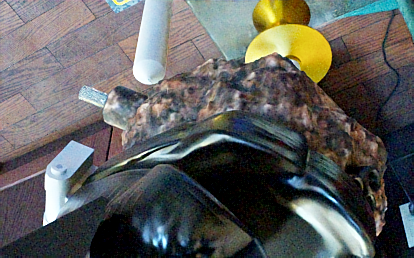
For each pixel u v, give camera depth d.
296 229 0.130
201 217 0.099
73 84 1.378
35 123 1.469
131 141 0.156
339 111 0.155
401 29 1.255
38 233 0.082
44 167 1.387
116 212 0.105
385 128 1.473
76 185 0.150
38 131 1.490
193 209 0.100
